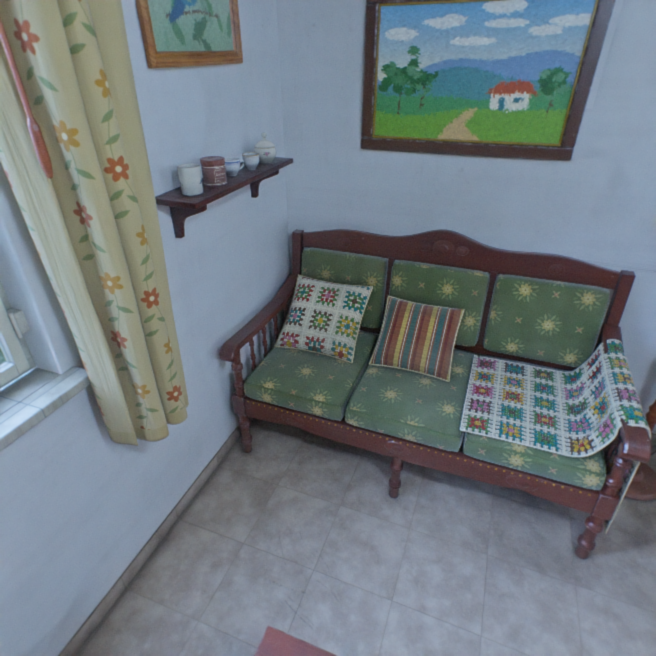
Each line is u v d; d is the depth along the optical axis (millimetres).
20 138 926
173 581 1729
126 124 1078
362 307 2214
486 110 1854
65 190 1020
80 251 1089
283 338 2232
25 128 918
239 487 2087
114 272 1097
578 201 1903
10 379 1201
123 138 1087
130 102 1067
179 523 1934
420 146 1989
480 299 2094
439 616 1619
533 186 1936
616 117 1729
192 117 1586
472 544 1847
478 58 1782
